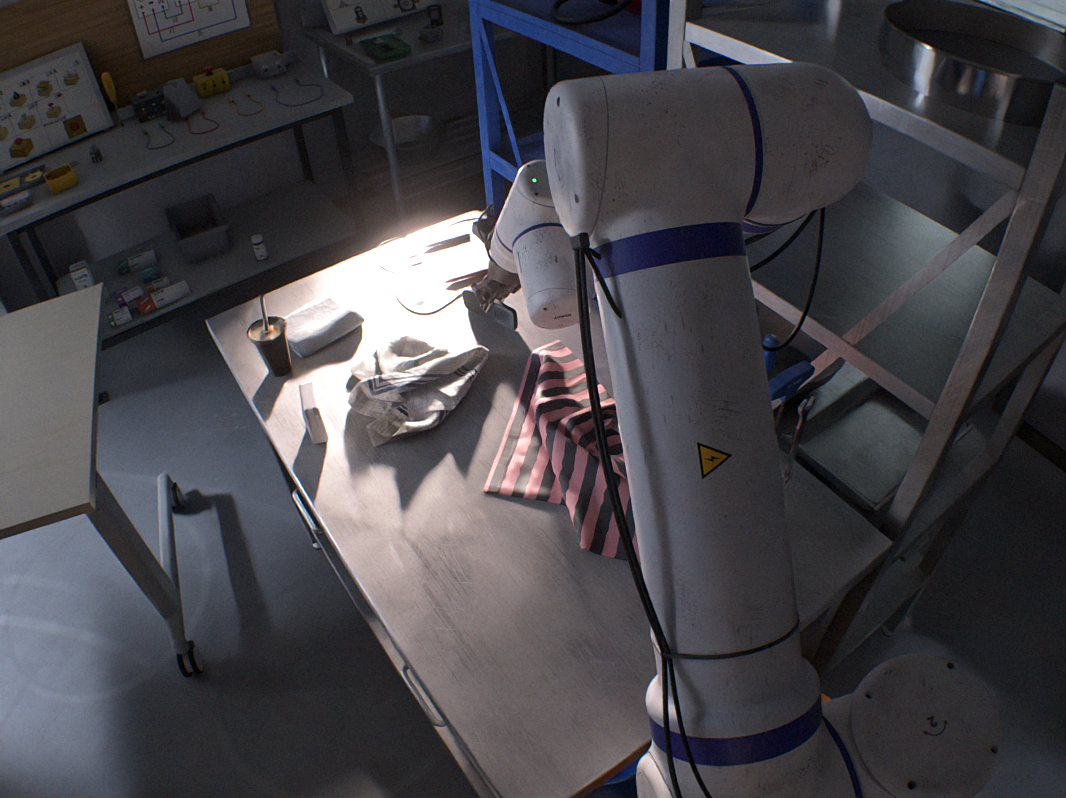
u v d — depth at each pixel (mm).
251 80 2619
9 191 2110
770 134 577
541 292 1137
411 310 1534
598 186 570
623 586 1063
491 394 1352
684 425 583
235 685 1796
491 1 1396
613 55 1181
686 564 596
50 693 1763
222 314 1561
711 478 582
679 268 573
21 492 1302
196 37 2571
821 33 983
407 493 1200
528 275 1161
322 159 3251
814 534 1107
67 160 2267
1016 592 1857
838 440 1364
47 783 1585
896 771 596
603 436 599
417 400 1325
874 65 895
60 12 2231
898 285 1129
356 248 3170
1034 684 1661
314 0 2806
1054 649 1721
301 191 3072
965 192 2170
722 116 570
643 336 589
